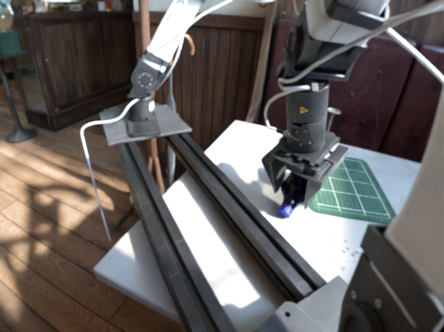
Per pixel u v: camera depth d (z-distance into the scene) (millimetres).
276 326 214
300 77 290
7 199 1396
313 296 251
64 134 2190
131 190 431
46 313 866
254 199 456
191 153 508
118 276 304
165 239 323
